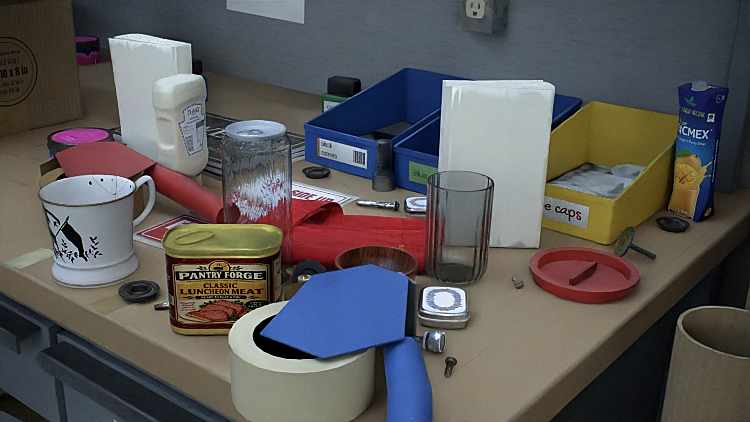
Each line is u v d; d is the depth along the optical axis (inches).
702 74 45.66
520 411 25.79
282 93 63.58
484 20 50.89
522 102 34.90
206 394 27.98
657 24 46.45
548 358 28.67
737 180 44.95
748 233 42.95
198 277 28.71
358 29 59.51
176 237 29.32
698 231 39.69
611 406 54.73
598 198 37.34
